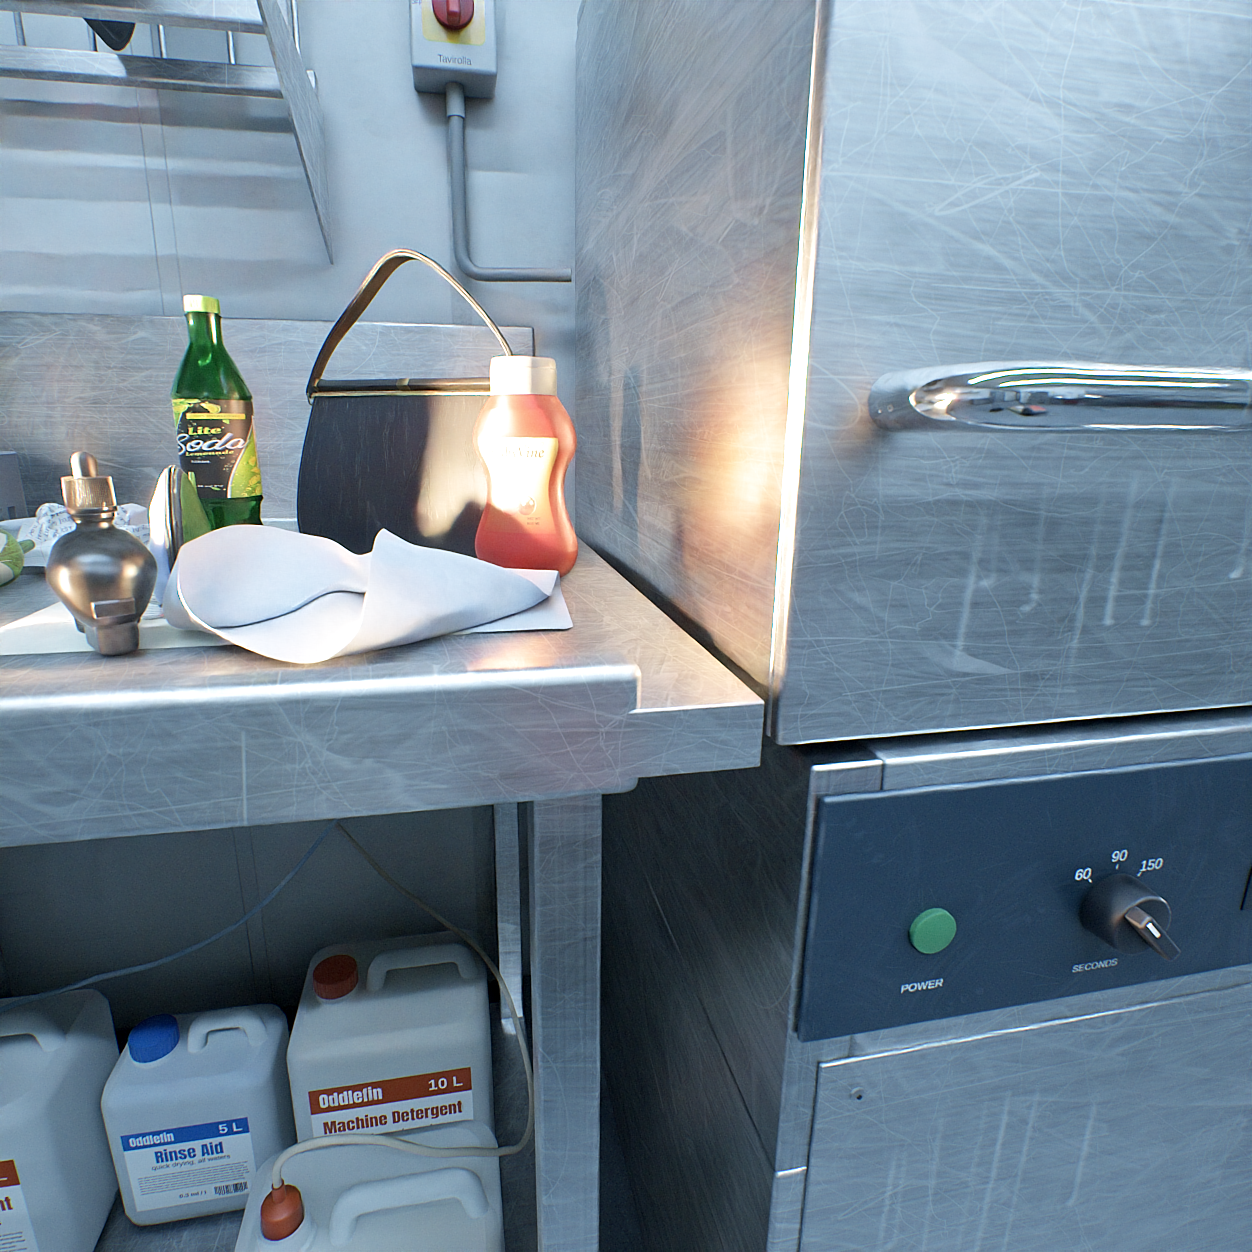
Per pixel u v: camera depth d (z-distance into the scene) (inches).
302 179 35.08
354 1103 31.80
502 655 16.18
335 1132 31.98
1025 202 12.39
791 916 15.10
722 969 19.48
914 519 13.46
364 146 35.26
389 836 44.45
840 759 14.27
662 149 19.82
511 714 12.62
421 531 26.99
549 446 22.40
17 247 33.46
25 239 33.45
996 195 12.26
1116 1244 19.64
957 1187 17.67
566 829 15.22
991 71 11.74
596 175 28.52
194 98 33.42
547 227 37.79
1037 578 14.32
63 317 33.65
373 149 35.37
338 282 36.49
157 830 11.94
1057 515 14.06
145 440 35.60
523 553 23.16
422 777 12.58
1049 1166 18.19
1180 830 15.97
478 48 32.85
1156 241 13.05
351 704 12.02
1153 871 16.12
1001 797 14.71
